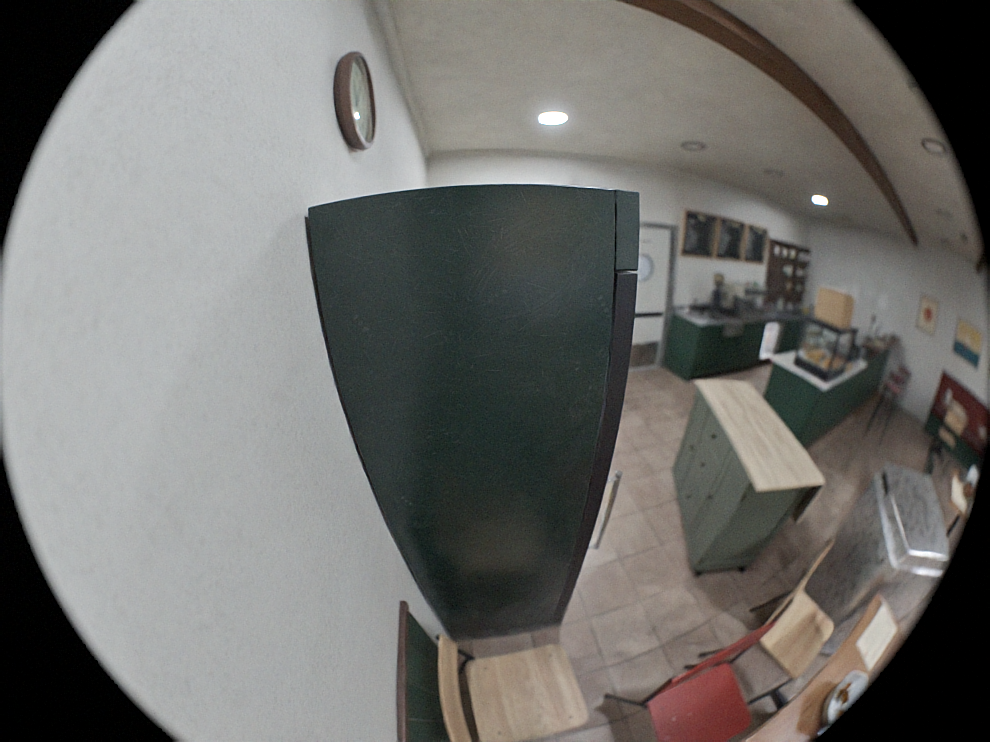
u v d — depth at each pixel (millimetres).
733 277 3778
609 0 541
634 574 1421
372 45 631
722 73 807
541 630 1174
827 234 3183
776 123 1054
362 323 497
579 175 3047
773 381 2173
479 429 607
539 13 690
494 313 523
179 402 167
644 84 1190
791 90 545
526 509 723
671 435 2673
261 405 300
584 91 1417
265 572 219
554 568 878
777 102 812
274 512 278
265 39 176
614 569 1487
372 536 586
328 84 417
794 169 1688
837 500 1254
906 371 1440
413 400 564
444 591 864
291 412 370
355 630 358
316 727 120
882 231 1782
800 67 406
